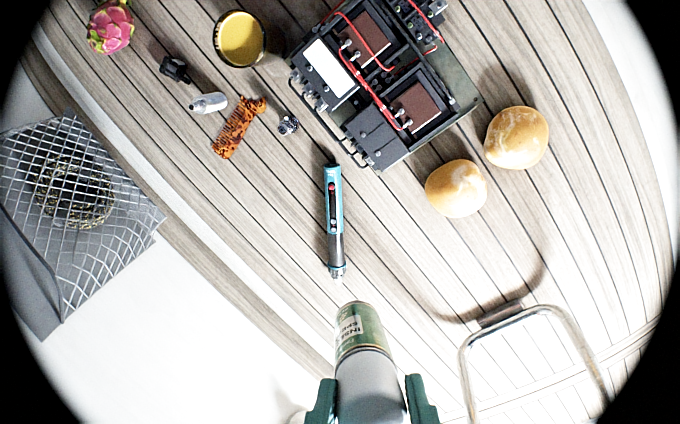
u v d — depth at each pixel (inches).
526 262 21.98
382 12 15.63
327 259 24.65
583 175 18.77
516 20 16.03
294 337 27.25
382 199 21.77
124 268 18.70
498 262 22.34
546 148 18.54
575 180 18.99
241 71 19.66
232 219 24.54
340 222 21.87
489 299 23.82
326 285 25.77
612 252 20.52
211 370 19.49
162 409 15.59
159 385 16.30
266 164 22.14
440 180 18.80
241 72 19.69
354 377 7.12
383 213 22.21
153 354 17.12
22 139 16.65
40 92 19.27
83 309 15.31
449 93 17.46
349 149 20.67
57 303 14.18
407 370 28.62
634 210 18.98
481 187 18.52
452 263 22.99
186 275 22.28
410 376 7.20
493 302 23.88
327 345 29.12
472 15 16.33
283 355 25.22
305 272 25.61
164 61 19.31
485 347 25.98
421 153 20.00
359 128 17.15
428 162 20.17
